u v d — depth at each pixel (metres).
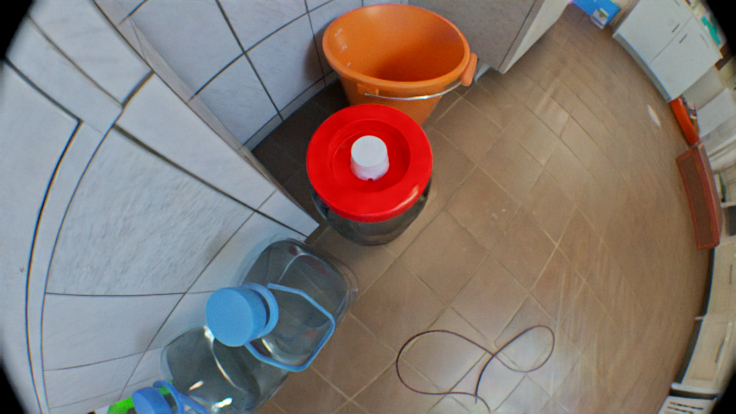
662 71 0.567
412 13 0.392
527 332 0.451
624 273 0.465
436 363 0.445
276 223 0.342
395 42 0.473
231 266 0.312
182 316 0.272
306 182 0.542
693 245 0.450
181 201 0.161
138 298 0.168
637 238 0.487
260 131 0.540
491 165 0.546
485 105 0.589
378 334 0.464
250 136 0.523
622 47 0.786
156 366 0.277
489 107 0.588
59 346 0.062
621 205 0.516
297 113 0.588
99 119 0.062
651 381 0.329
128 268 0.139
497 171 0.543
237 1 0.246
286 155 0.560
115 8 0.058
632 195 0.523
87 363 0.105
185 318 0.284
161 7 0.157
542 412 0.389
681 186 0.531
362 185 0.306
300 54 0.448
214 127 0.173
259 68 0.396
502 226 0.511
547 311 0.459
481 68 0.567
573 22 0.775
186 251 0.204
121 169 0.095
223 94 0.376
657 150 0.575
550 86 0.619
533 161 0.549
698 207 0.423
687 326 0.346
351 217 0.289
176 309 0.247
